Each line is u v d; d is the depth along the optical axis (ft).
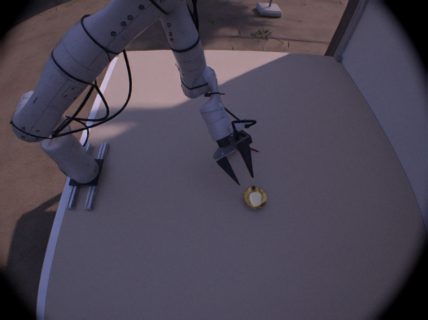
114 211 2.130
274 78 3.363
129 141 2.611
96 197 2.204
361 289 1.753
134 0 0.904
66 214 2.088
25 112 1.250
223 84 3.241
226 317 1.658
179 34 1.339
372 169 2.478
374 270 1.842
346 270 1.856
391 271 1.821
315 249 1.969
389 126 2.722
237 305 1.710
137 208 2.156
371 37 2.890
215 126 1.917
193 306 1.700
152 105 2.959
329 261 1.906
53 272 1.777
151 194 2.243
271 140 2.675
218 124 1.906
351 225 2.097
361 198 2.265
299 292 1.763
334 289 1.767
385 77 2.723
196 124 2.788
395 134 2.619
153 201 2.201
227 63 3.545
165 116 2.851
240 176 2.386
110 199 2.198
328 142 2.685
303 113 2.954
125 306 1.674
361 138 2.744
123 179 2.329
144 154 2.513
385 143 2.714
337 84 3.363
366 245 1.980
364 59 3.121
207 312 1.677
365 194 2.292
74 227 2.021
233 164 2.469
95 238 1.975
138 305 1.685
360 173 2.443
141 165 2.431
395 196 2.278
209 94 1.878
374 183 2.371
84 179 2.133
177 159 2.487
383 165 2.514
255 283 1.808
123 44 1.115
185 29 1.329
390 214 2.157
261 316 1.662
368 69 3.057
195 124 2.788
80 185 2.189
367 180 2.392
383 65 2.733
